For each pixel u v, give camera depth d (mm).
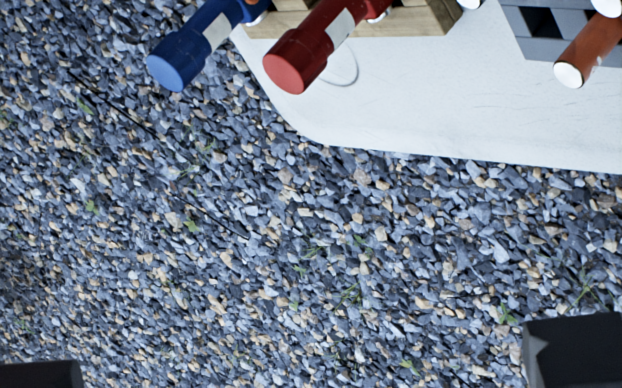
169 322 3994
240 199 3213
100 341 4481
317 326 3445
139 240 3711
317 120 1173
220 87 2902
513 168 2492
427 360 3213
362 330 3316
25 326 4769
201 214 3371
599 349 157
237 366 3908
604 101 943
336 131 1167
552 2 845
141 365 4406
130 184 3484
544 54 883
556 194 2471
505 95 1001
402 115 1094
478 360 3063
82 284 4191
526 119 1006
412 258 2934
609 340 158
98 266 4025
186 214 3411
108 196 3635
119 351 4432
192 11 2753
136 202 3564
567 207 2482
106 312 4236
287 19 1052
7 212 4138
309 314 3414
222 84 2886
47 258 4214
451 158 2580
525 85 980
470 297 2904
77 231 3926
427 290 2977
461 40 986
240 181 3135
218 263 3503
